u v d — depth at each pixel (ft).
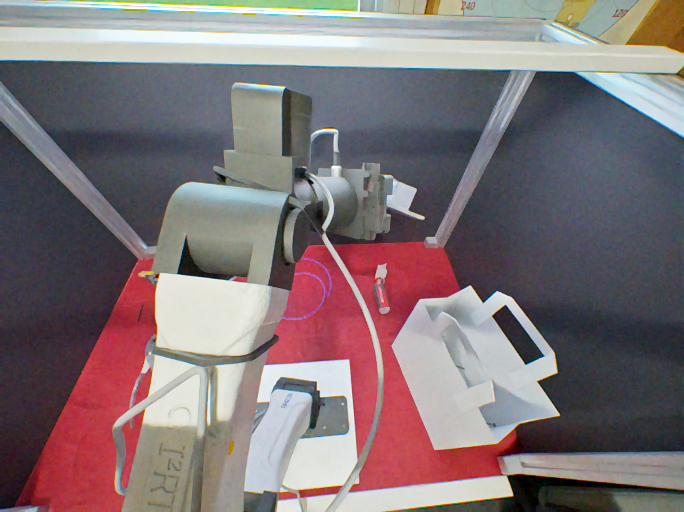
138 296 2.301
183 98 1.553
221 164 1.912
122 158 1.816
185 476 0.412
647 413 1.041
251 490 0.758
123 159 1.822
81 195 1.924
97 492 1.530
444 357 1.365
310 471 1.593
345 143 1.860
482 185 2.061
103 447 1.657
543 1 2.082
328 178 0.879
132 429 1.720
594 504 2.259
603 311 1.192
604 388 1.202
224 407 0.439
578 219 1.292
